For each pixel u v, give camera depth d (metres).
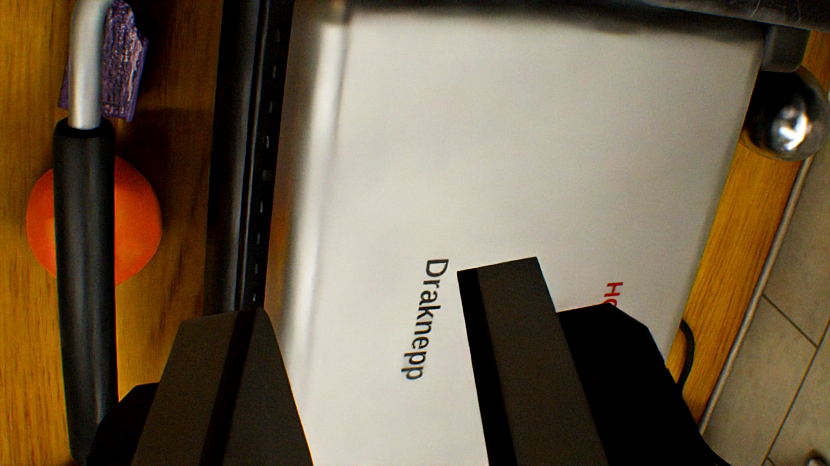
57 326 0.513
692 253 0.473
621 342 0.073
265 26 0.407
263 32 0.408
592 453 0.055
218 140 0.450
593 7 0.391
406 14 0.358
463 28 0.368
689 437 0.061
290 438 0.083
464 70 0.377
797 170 0.657
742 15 0.207
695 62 0.414
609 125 0.415
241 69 0.423
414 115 0.379
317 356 0.422
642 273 0.467
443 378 0.455
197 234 0.517
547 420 0.059
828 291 0.637
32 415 0.536
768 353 0.694
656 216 0.451
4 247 0.478
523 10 0.377
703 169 0.447
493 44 0.375
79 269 0.375
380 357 0.435
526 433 0.058
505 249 0.429
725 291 0.692
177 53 0.463
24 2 0.421
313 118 0.369
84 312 0.385
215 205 0.464
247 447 0.068
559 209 0.428
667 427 0.062
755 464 0.703
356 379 0.436
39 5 0.424
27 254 0.485
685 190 0.450
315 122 0.370
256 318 0.079
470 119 0.389
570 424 0.058
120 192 0.443
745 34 0.420
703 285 0.679
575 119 0.407
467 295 0.076
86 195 0.360
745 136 0.558
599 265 0.454
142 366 0.547
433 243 0.413
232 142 0.441
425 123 0.382
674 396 0.066
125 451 0.071
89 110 0.350
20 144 0.455
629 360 0.071
